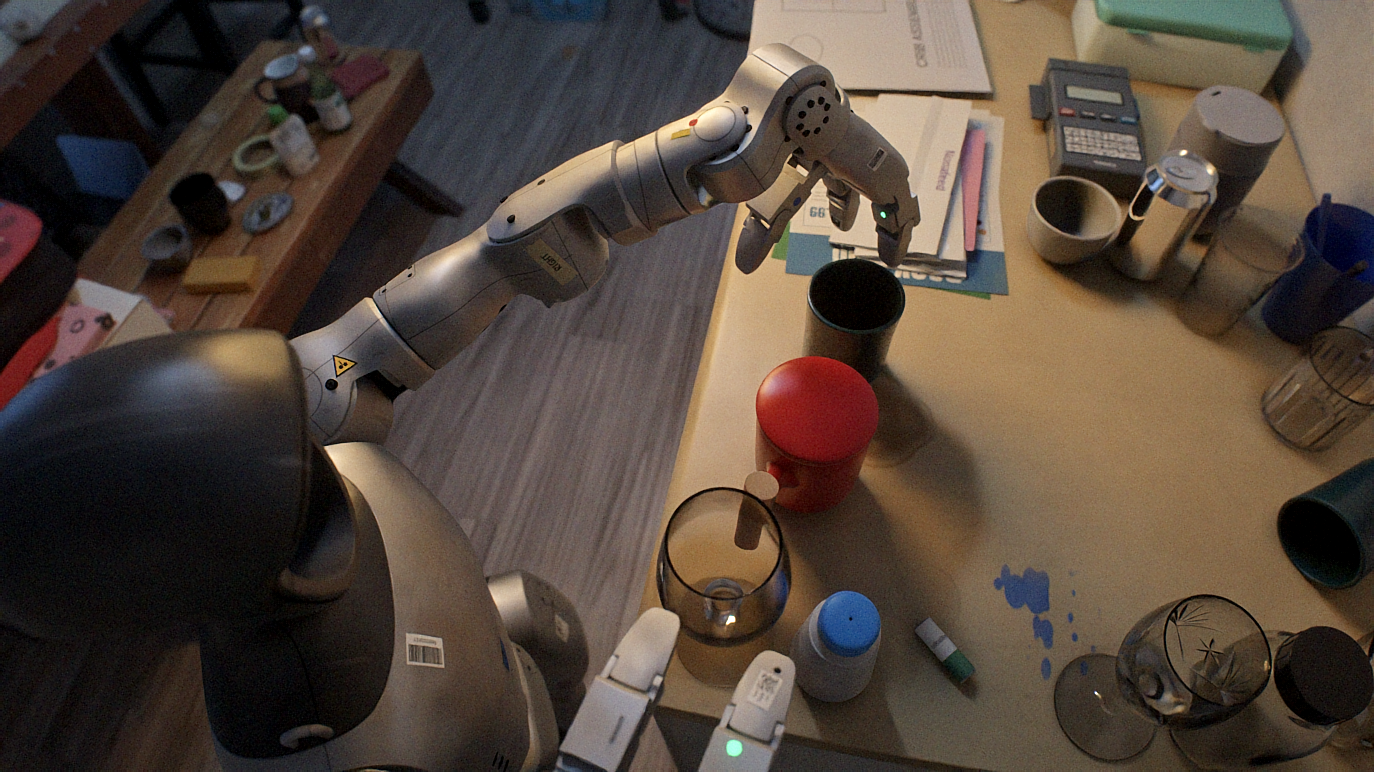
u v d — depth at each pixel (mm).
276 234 1468
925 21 1016
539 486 1659
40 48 1350
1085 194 779
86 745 1363
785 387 580
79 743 1364
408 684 394
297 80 1578
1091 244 734
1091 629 579
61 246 1876
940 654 564
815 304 688
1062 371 715
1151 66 933
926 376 719
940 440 680
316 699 371
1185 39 894
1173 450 662
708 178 486
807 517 645
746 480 551
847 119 509
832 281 682
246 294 1384
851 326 734
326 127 1614
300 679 372
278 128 1483
